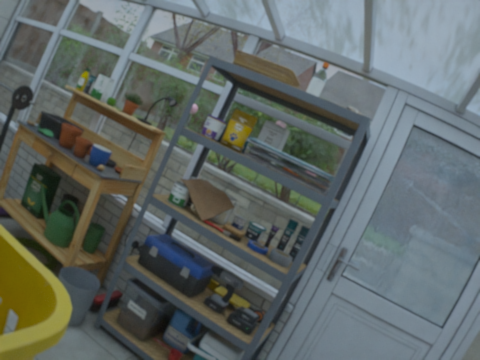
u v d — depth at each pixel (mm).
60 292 361
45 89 5140
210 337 1900
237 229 2184
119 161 2573
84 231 2188
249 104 2369
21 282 381
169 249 2045
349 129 2082
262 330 1755
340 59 2167
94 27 7229
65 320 321
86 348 1878
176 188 2036
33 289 375
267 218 3823
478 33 1284
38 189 2582
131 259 2118
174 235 2455
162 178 4288
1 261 395
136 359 2011
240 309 1909
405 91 2024
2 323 383
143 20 2712
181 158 4220
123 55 2750
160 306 2016
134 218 2572
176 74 2576
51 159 2299
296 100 2059
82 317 2037
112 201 2632
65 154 2225
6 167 2476
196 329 2169
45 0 5891
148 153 2491
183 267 1999
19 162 3069
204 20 2541
